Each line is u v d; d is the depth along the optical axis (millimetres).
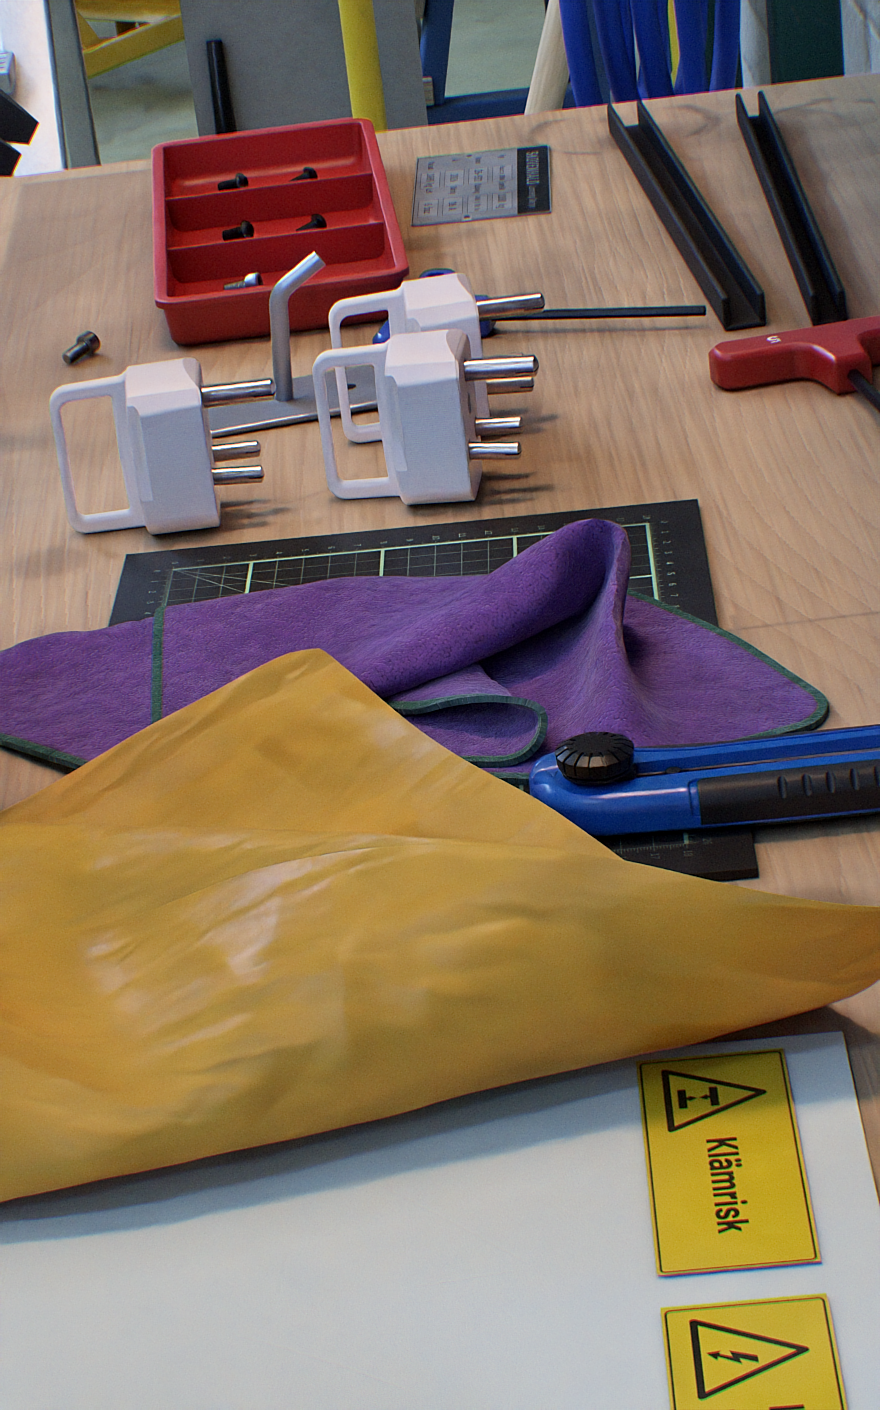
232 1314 816
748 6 3063
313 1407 778
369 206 1662
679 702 1095
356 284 1491
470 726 1091
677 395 1377
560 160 1714
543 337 1463
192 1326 813
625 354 1431
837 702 1095
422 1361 790
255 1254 838
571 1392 773
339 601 1171
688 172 1669
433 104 3496
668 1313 795
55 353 1517
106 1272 838
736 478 1286
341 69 2873
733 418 1346
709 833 1014
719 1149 857
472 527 1261
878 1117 867
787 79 1937
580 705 1084
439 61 3482
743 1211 830
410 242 1613
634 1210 838
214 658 1154
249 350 1491
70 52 4104
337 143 1738
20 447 1408
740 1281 805
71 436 1413
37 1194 875
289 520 1297
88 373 1486
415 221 1640
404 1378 785
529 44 5440
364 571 1233
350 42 2638
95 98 5430
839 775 1009
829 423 1329
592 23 3473
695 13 1980
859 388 1335
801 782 1008
